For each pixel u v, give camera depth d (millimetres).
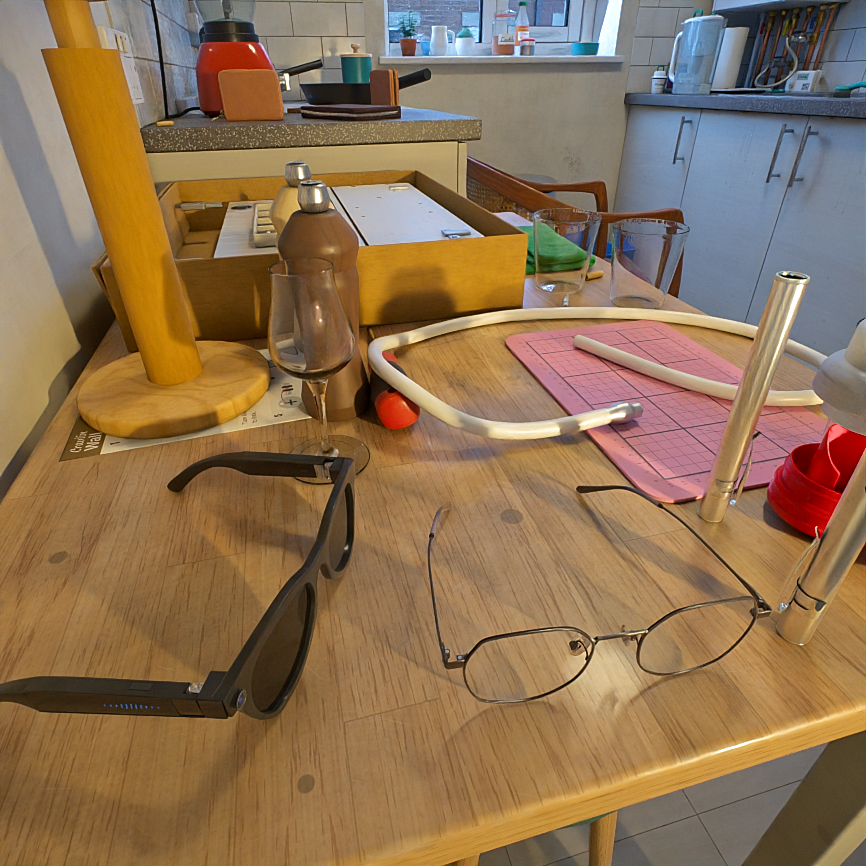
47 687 200
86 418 415
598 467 373
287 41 2042
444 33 2172
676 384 458
